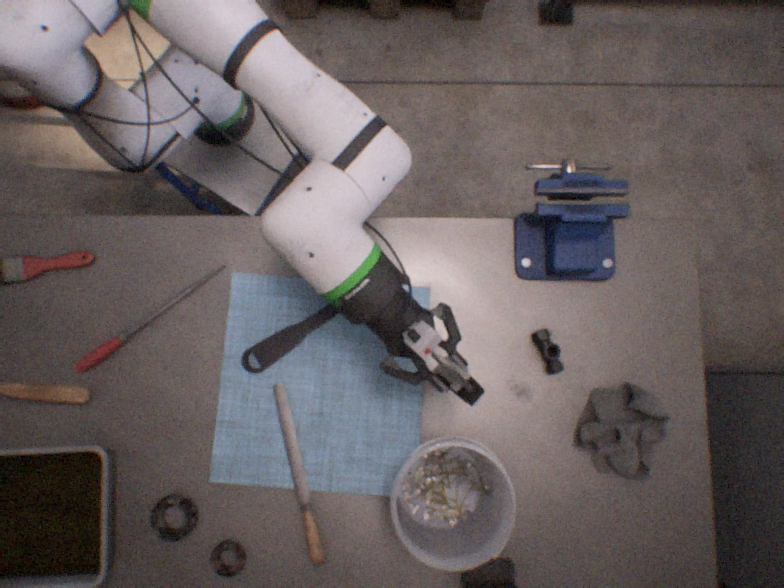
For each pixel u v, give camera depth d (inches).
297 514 43.27
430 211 80.58
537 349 44.93
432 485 42.36
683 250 46.00
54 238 45.67
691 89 83.12
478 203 80.78
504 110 82.49
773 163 81.87
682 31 84.21
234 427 43.94
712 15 84.56
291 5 81.25
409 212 80.53
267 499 43.38
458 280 45.54
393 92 82.67
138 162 44.69
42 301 45.05
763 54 83.88
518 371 44.71
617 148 81.94
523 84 83.30
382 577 42.77
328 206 29.53
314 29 83.74
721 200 81.14
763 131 82.44
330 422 44.04
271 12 84.01
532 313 45.27
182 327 44.90
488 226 46.10
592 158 81.73
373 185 30.79
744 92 83.14
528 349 44.93
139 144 42.60
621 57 83.63
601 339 45.07
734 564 47.61
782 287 79.70
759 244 80.41
